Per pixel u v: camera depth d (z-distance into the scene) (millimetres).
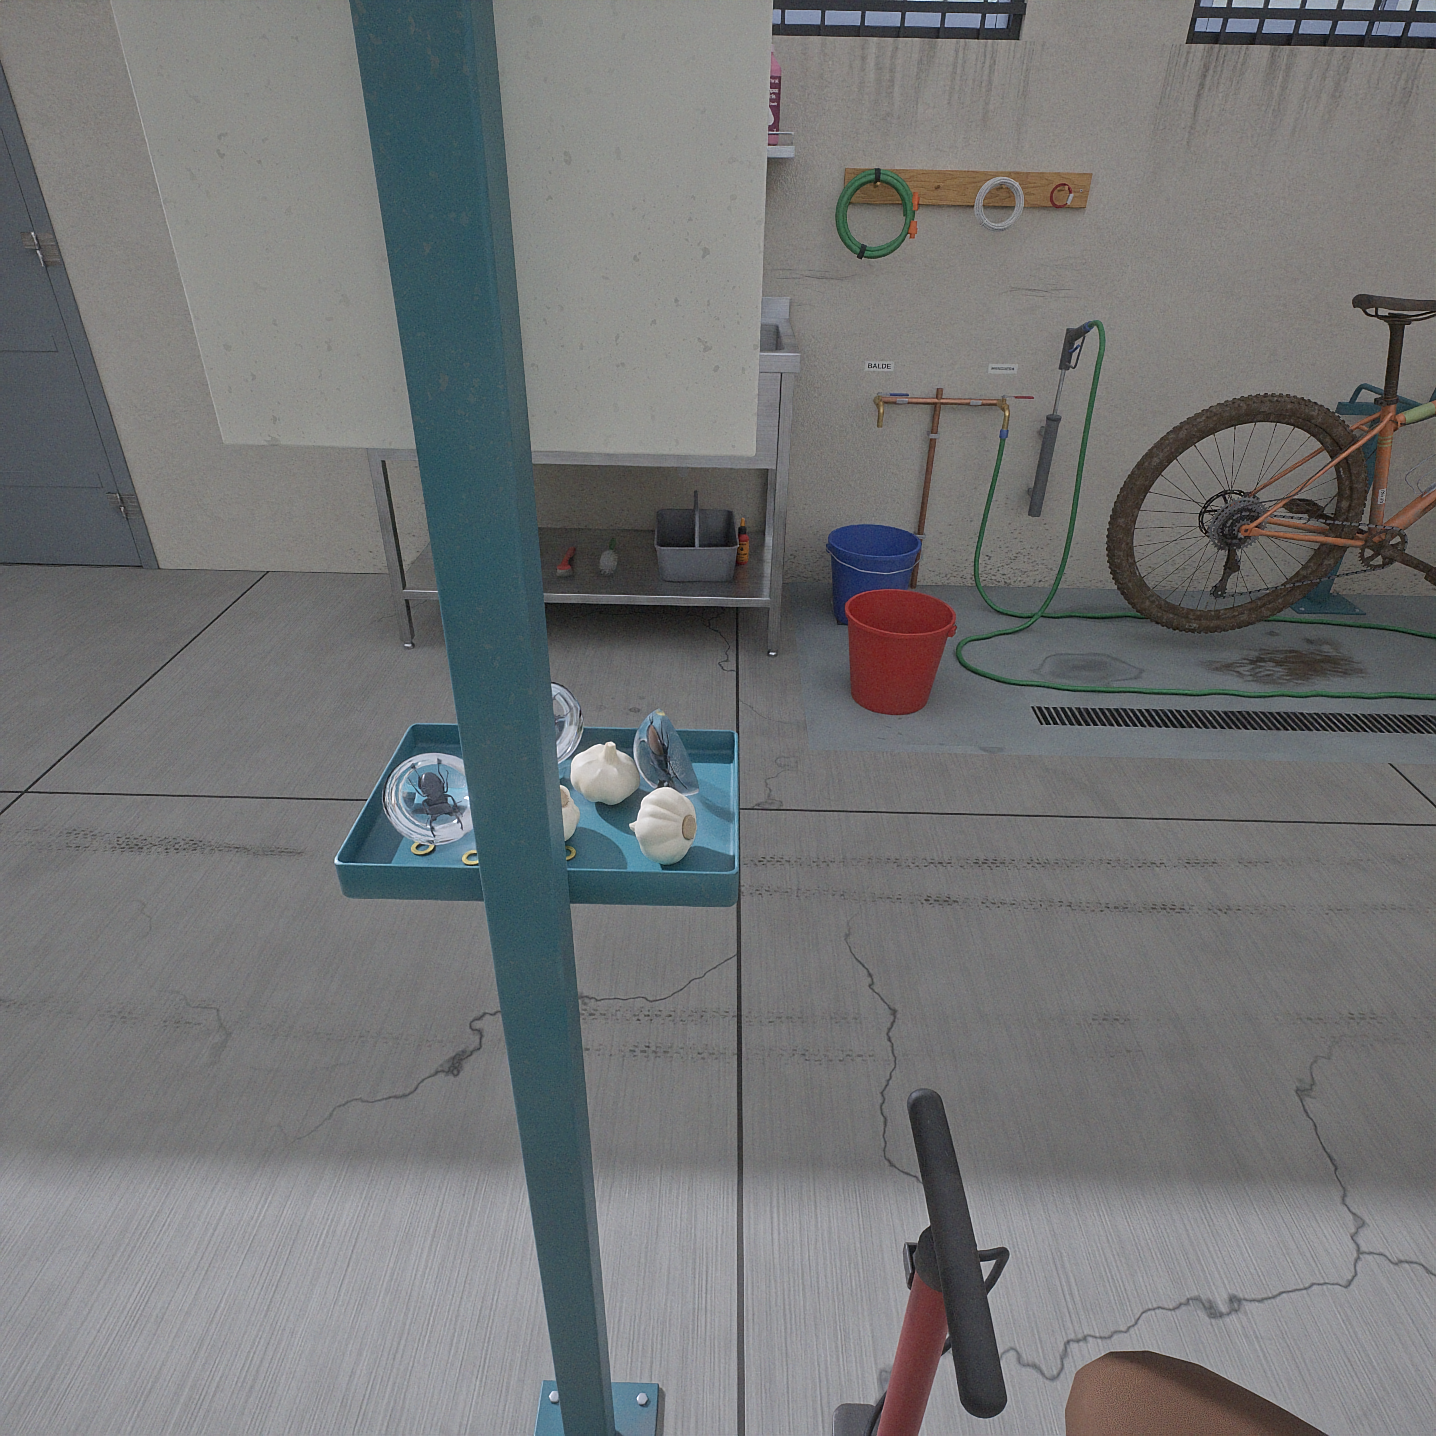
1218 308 2920
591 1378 980
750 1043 1652
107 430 3160
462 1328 1246
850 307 2935
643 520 3308
